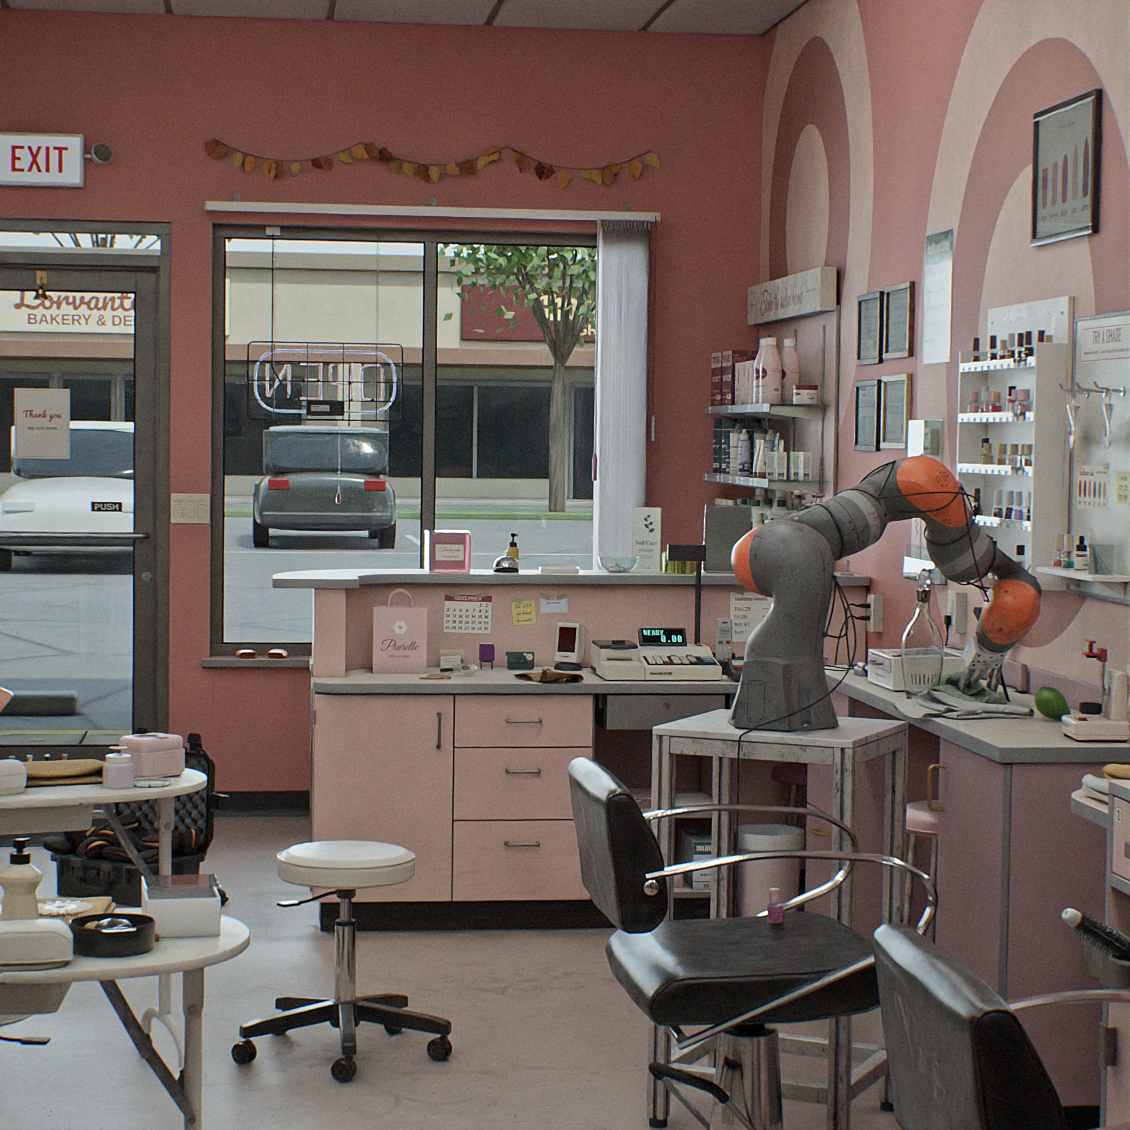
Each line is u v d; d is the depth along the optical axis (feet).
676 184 31.192
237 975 21.866
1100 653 17.084
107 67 30.193
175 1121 17.221
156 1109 17.519
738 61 31.209
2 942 11.671
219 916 12.578
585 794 14.830
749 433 30.253
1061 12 19.721
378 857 18.761
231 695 30.815
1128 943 12.766
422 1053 19.205
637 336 30.929
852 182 26.572
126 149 30.277
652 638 24.747
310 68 30.515
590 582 25.223
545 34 30.871
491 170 30.877
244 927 12.807
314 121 30.557
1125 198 18.243
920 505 17.854
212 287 30.807
